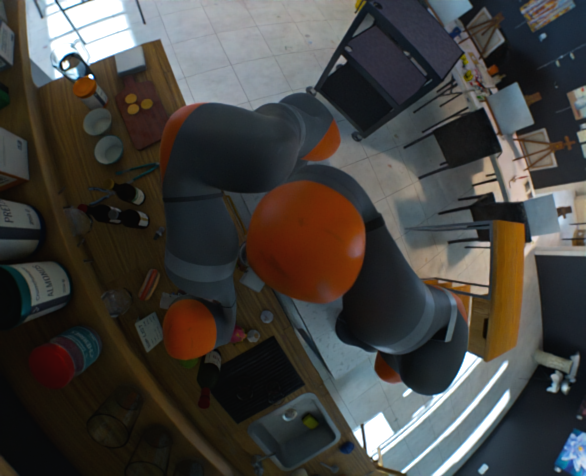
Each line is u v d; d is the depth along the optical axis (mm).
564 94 1913
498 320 1272
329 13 2079
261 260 183
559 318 3041
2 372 234
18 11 235
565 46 1611
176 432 335
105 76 690
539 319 3365
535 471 1894
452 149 1808
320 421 1088
